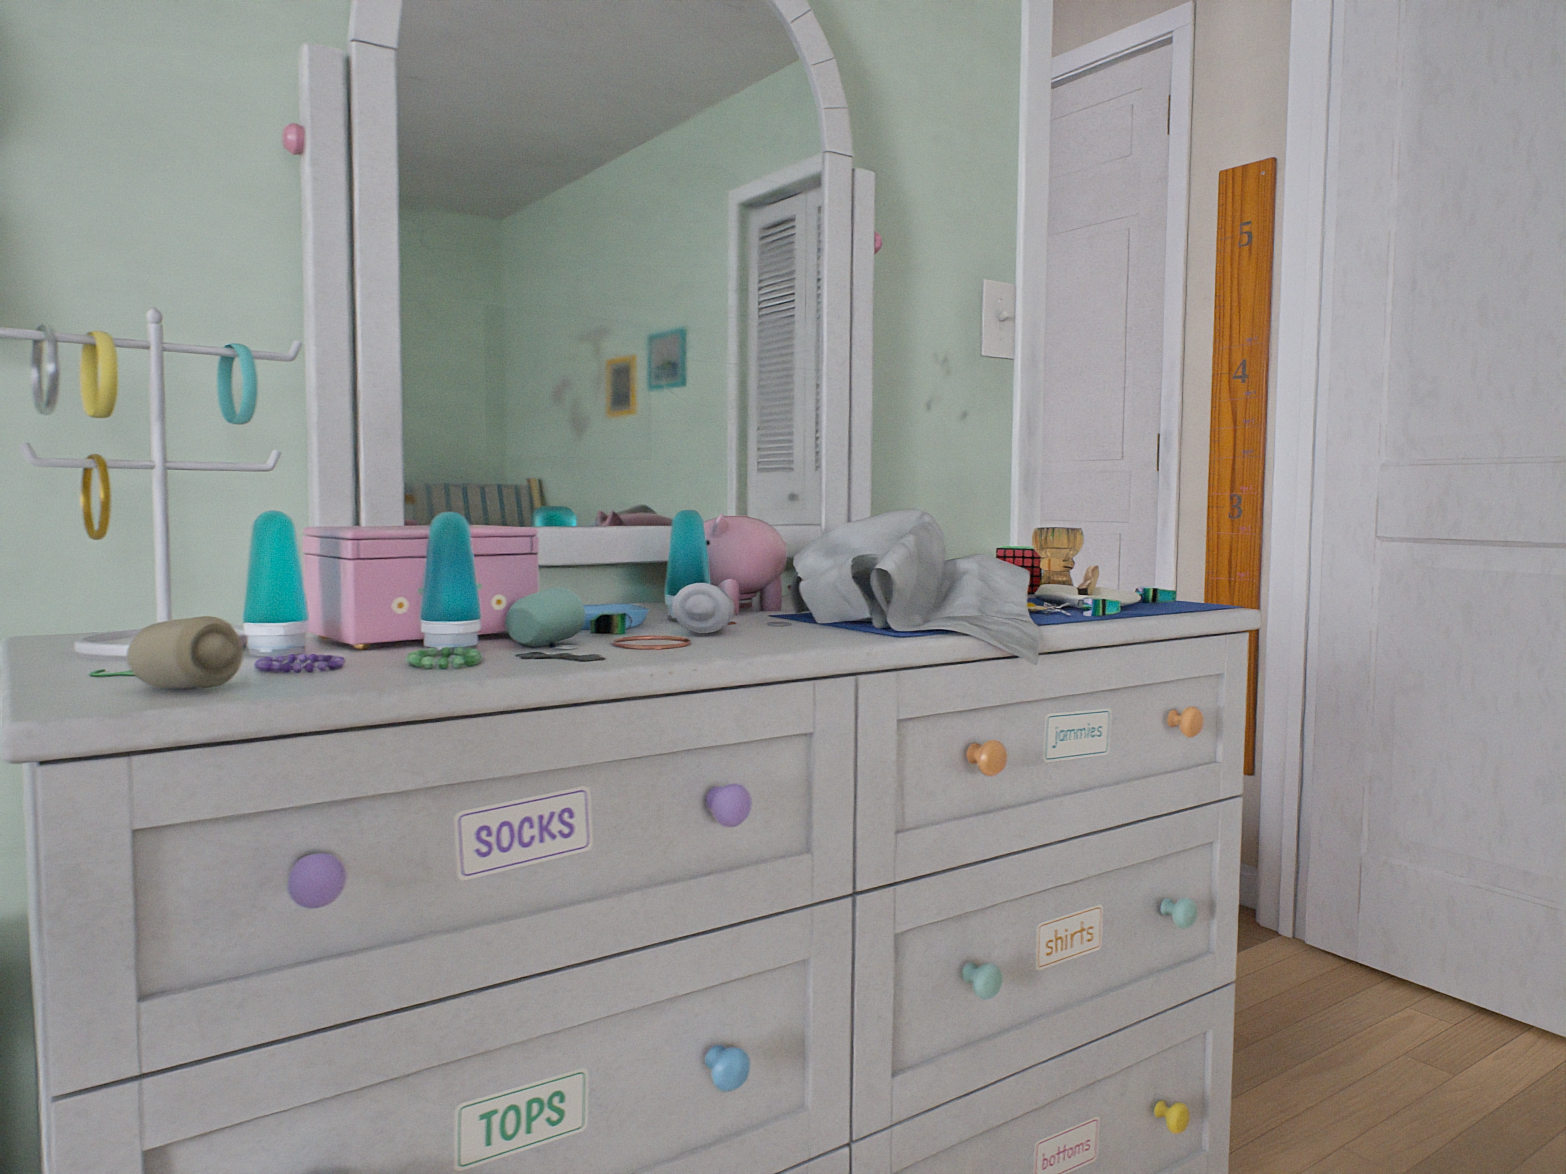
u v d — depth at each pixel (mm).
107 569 1040
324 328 1087
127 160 1029
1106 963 1213
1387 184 2116
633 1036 874
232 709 679
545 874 822
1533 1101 1729
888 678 994
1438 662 2068
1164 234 2676
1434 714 2077
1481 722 2009
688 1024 903
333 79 1077
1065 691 1134
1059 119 2932
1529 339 1923
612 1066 865
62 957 641
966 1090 1086
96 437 1029
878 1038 1014
